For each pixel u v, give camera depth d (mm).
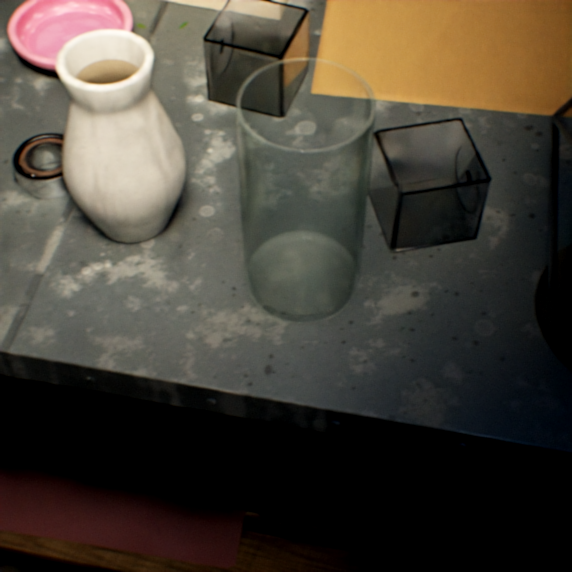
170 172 782
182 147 800
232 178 892
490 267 831
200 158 907
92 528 1391
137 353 774
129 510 1409
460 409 745
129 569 1361
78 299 806
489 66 991
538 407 747
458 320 796
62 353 773
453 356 775
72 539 1383
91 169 757
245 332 787
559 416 742
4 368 796
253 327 790
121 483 1435
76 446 1472
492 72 985
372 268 829
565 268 818
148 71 714
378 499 1429
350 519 1410
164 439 1480
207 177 892
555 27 1030
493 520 1411
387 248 843
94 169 756
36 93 960
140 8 1044
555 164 684
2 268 825
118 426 1493
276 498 1429
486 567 1380
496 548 1385
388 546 1390
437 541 1390
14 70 981
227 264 830
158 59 993
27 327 788
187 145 918
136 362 768
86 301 805
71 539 1383
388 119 942
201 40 1012
